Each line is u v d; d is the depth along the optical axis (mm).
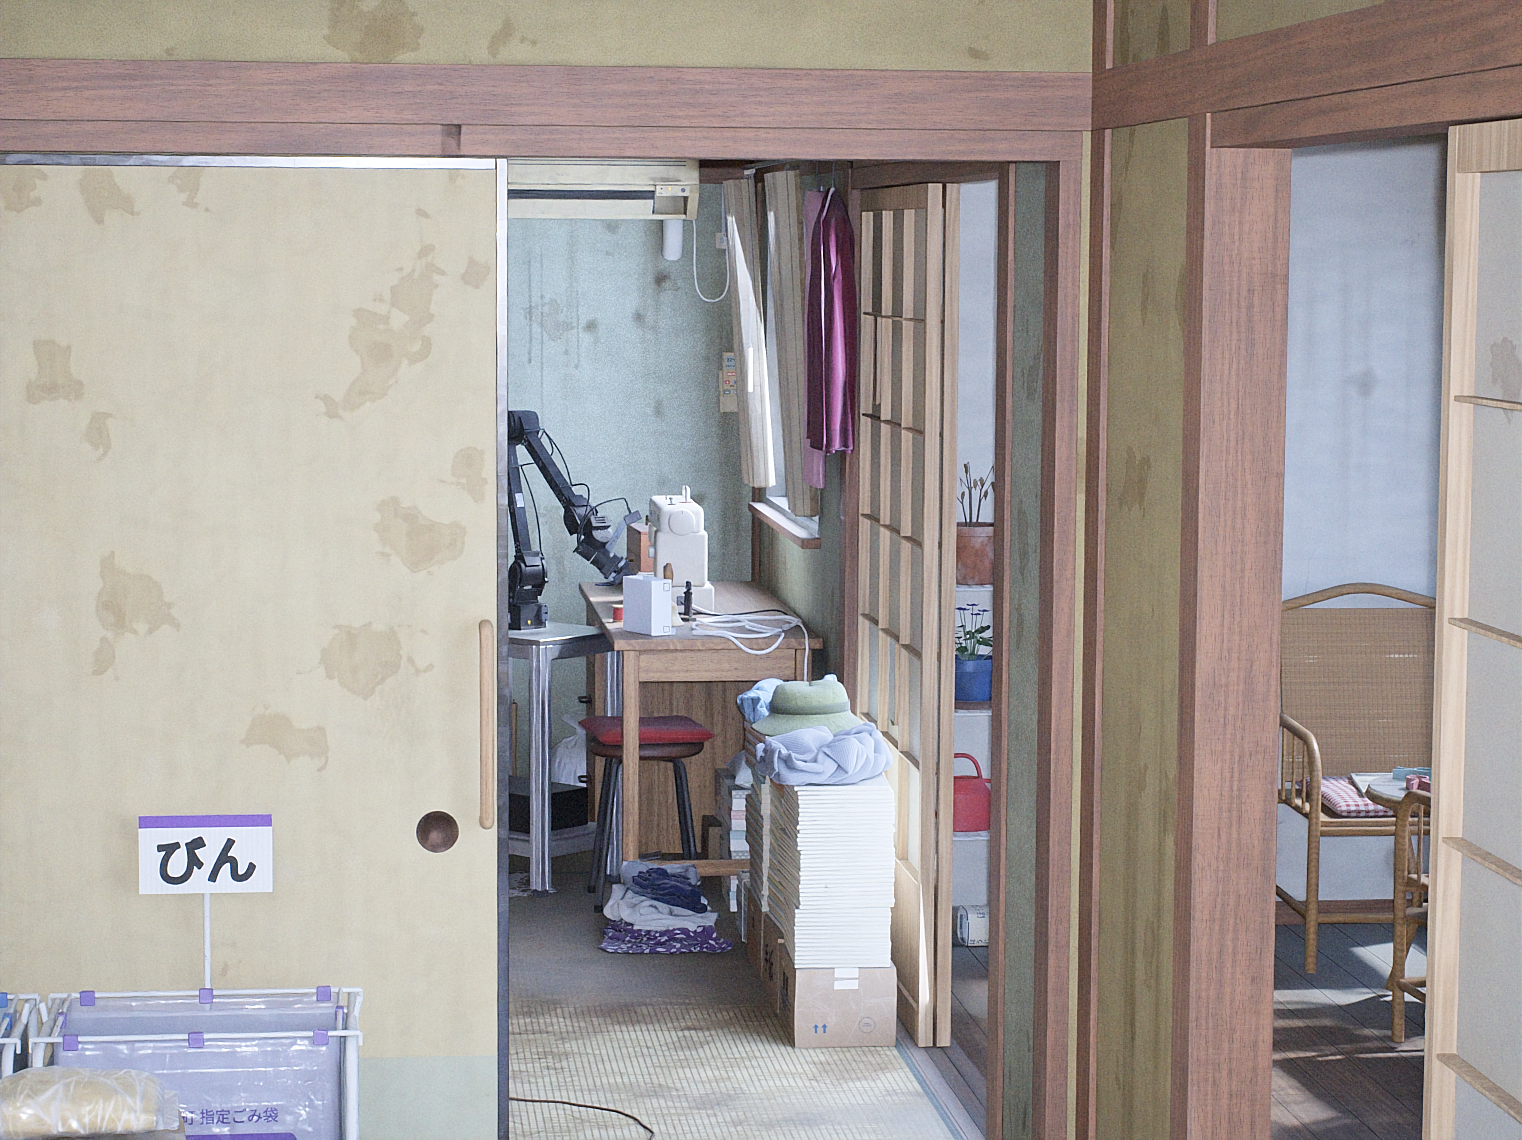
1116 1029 5012
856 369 7367
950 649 6873
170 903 5061
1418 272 8146
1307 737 7655
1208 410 4431
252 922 5079
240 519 5016
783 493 9455
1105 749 5077
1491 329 3436
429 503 5048
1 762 5009
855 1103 6512
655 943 7880
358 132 4965
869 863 6950
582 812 8735
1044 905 5244
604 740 8285
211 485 5006
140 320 4969
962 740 8125
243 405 5000
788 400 8258
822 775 6870
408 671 5069
